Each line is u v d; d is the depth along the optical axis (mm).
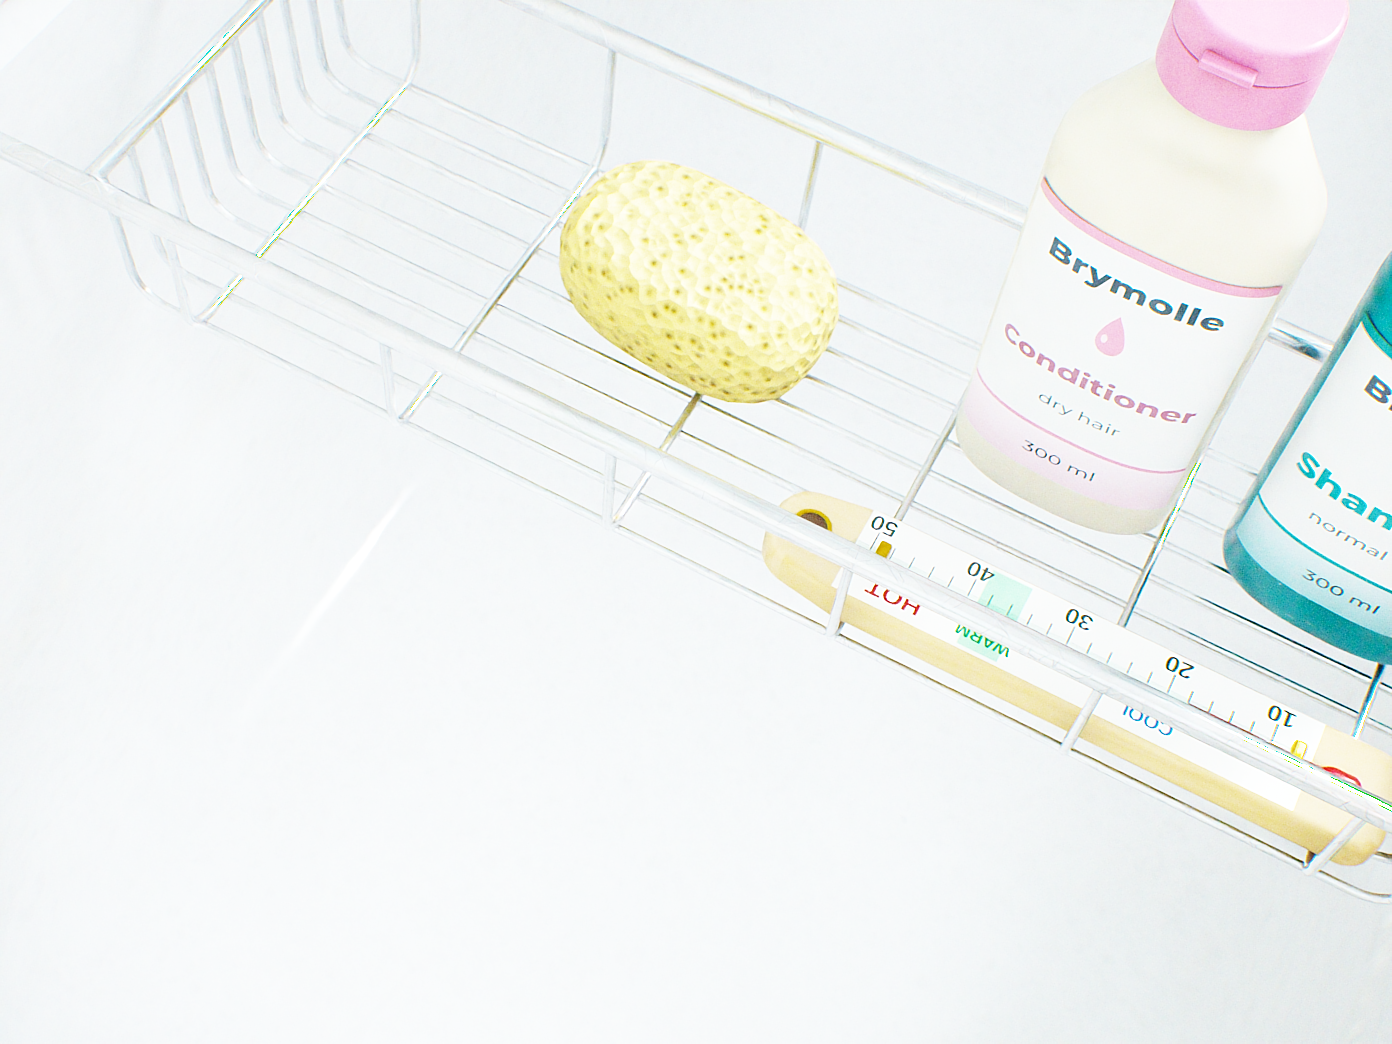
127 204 603
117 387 800
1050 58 1242
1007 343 594
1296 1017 846
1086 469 612
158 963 905
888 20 1250
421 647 1003
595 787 970
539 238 685
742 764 984
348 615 1009
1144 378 570
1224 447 1114
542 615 1019
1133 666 597
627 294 630
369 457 1026
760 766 984
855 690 1011
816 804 975
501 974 916
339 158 696
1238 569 625
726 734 992
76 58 684
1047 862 970
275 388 925
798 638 1024
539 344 1110
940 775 990
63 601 829
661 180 647
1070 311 564
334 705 981
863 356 1126
